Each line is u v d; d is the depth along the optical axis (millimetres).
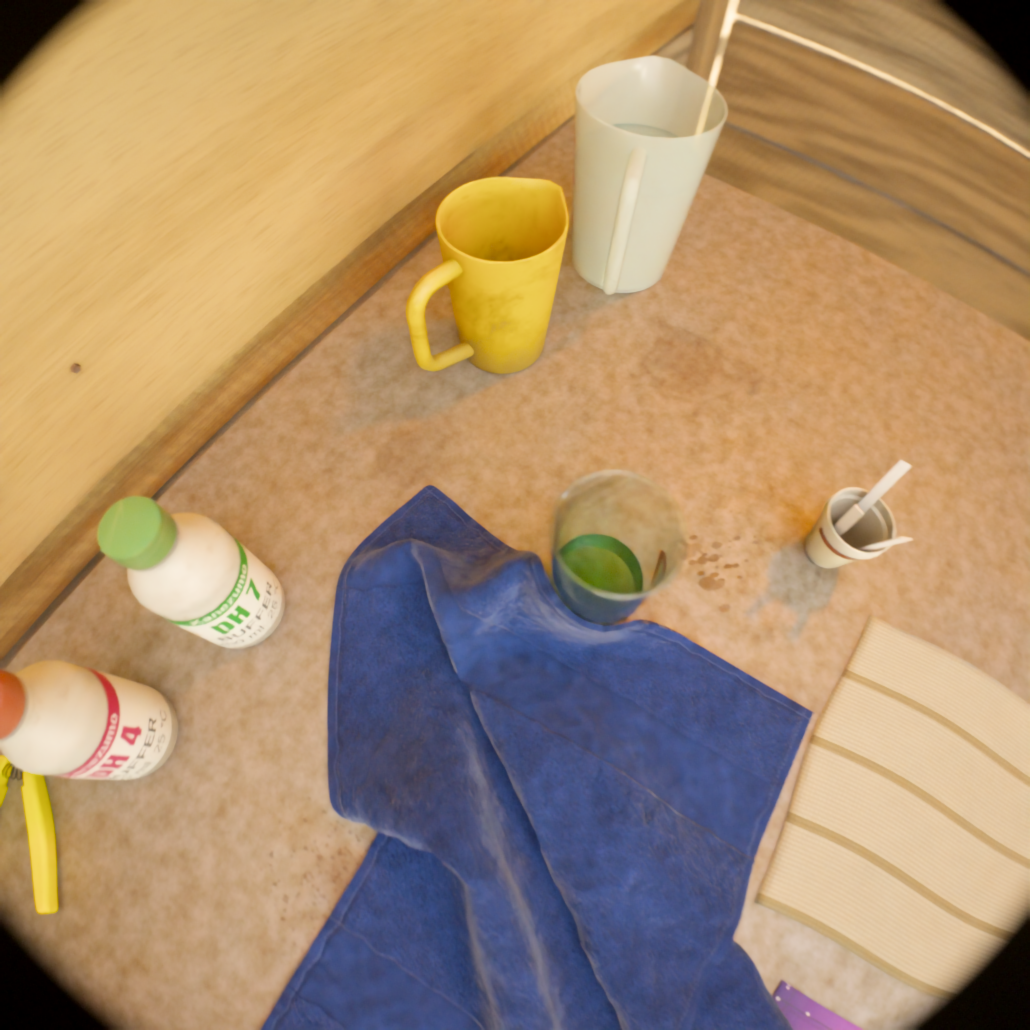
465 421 434
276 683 349
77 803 313
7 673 225
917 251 944
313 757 331
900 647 361
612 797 305
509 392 446
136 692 303
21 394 300
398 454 421
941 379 461
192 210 334
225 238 366
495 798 316
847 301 496
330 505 402
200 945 284
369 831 315
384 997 274
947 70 699
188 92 288
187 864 303
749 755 331
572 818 301
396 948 285
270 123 344
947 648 362
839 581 382
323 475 412
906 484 416
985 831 310
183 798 318
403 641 358
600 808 302
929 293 506
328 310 519
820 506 407
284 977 280
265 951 285
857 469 421
